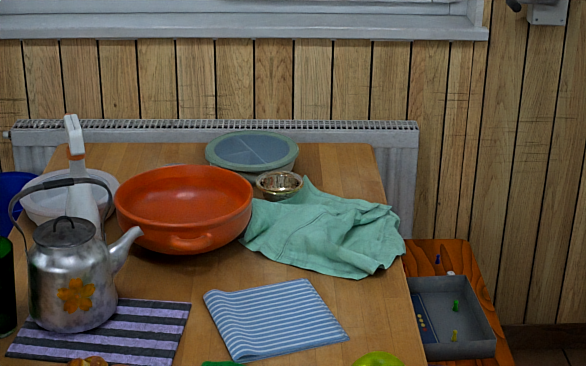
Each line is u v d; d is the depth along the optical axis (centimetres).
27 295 144.6
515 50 215.2
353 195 180.9
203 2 218.2
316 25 210.1
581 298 247.1
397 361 115.1
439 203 233.0
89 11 218.4
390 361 114.7
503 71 217.5
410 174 218.6
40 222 163.6
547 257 240.9
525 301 247.0
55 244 129.8
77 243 130.2
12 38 208.1
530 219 235.7
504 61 216.4
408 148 215.0
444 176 229.6
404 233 225.6
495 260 240.9
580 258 241.4
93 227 134.5
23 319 138.2
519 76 218.1
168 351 131.1
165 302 143.2
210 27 208.3
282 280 150.8
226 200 169.8
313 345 133.5
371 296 146.6
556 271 243.0
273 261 156.5
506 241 238.5
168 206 170.0
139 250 159.1
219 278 151.0
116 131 211.5
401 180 218.7
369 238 164.0
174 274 151.9
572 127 224.3
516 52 215.5
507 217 235.3
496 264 241.5
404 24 212.4
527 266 242.0
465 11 220.5
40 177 174.5
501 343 180.9
